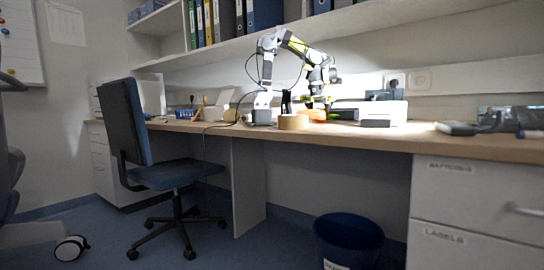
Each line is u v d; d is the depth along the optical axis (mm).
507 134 515
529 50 810
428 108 993
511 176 390
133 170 1324
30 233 1135
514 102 849
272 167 1599
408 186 1044
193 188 2224
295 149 1392
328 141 572
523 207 386
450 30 933
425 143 449
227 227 1505
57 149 1711
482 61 853
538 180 371
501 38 848
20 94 1542
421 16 935
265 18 1240
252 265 1140
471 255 436
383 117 730
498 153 387
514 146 378
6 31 1455
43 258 1230
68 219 1664
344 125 822
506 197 397
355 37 1158
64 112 1731
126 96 968
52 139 1685
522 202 386
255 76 1588
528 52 812
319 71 922
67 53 1724
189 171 1265
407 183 1045
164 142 1911
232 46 1335
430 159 457
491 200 409
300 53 903
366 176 1153
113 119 1120
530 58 780
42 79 1614
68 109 1748
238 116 1053
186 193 2119
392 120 703
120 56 2012
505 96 861
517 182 386
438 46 963
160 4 1751
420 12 893
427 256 482
